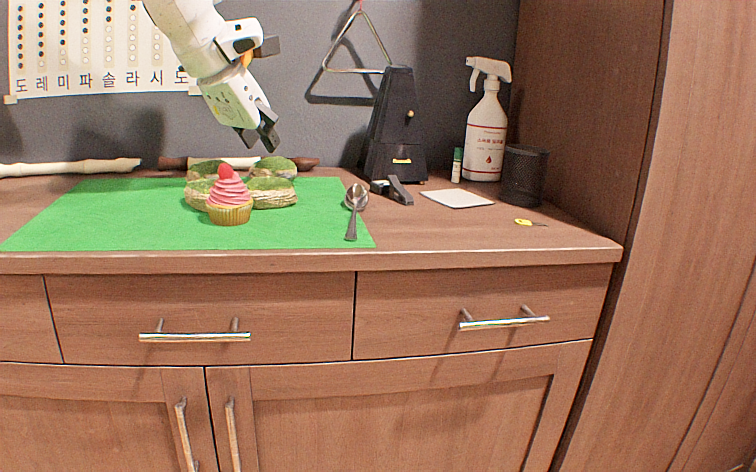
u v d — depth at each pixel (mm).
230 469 678
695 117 614
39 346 545
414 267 599
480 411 743
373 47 944
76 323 546
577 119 784
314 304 603
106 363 574
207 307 575
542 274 659
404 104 866
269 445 684
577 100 780
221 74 684
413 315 638
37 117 844
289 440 687
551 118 866
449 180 962
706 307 765
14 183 777
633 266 674
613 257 662
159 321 559
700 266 722
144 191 759
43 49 798
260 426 667
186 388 611
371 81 969
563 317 697
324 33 915
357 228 653
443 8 940
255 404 651
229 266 550
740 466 1075
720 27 569
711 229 699
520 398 752
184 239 574
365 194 751
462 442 762
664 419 862
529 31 921
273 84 932
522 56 958
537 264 637
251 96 709
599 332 734
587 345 731
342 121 987
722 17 564
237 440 610
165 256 529
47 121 853
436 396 711
